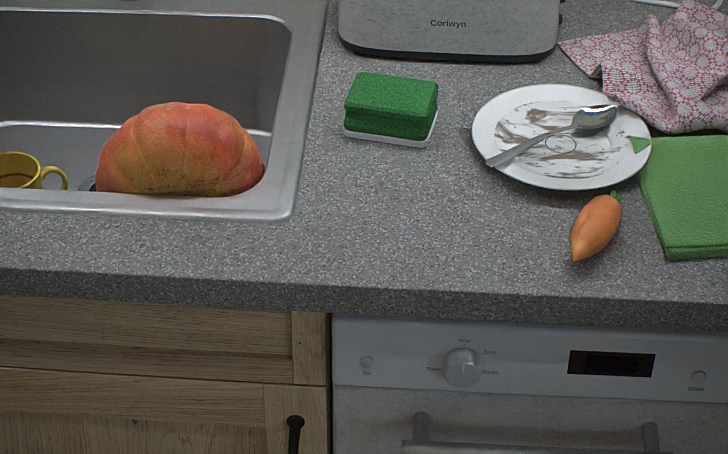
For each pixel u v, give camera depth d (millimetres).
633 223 1472
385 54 1703
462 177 1532
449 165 1548
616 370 1475
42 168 1686
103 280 1414
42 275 1416
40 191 1507
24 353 1547
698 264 1422
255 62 1828
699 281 1401
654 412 1518
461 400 1526
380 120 1570
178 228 1463
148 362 1541
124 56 1836
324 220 1474
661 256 1431
